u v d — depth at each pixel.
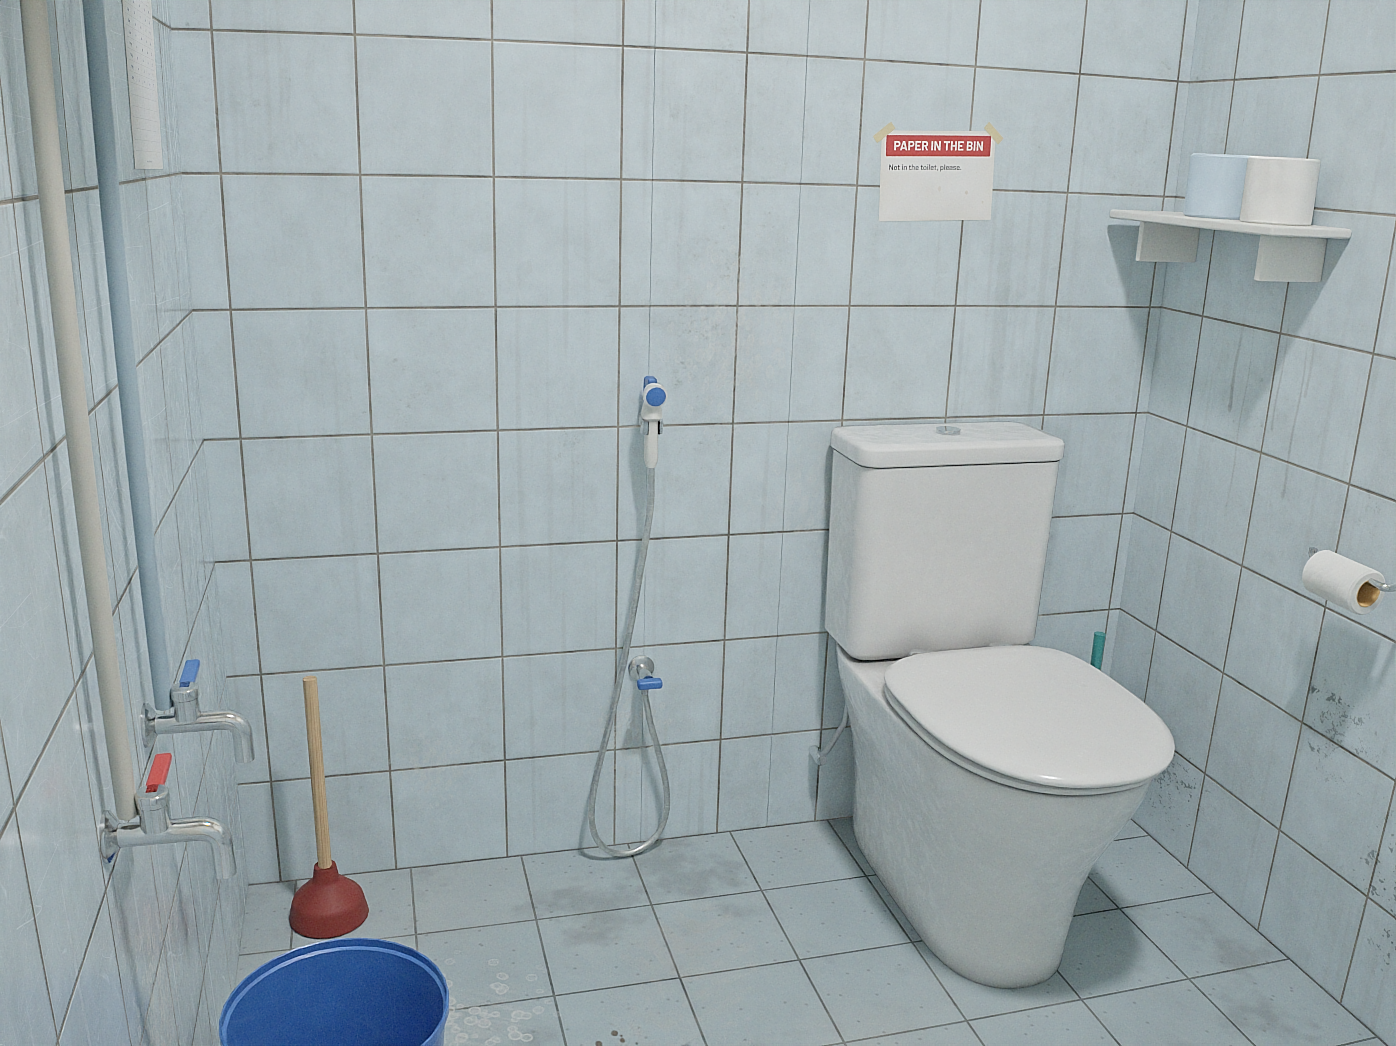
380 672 2.032
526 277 1.902
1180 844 2.237
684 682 2.188
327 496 1.922
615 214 1.908
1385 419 1.723
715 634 2.176
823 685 2.267
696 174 1.923
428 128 1.798
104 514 1.145
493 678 2.089
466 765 2.125
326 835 1.956
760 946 1.973
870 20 1.921
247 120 1.729
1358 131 1.737
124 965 1.109
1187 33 2.069
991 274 2.108
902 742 1.868
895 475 1.969
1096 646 2.276
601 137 1.867
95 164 1.164
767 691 2.239
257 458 1.875
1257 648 2.013
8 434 0.850
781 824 2.336
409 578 1.997
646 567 2.102
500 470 1.983
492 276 1.887
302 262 1.807
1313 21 1.806
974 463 1.998
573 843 2.228
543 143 1.847
